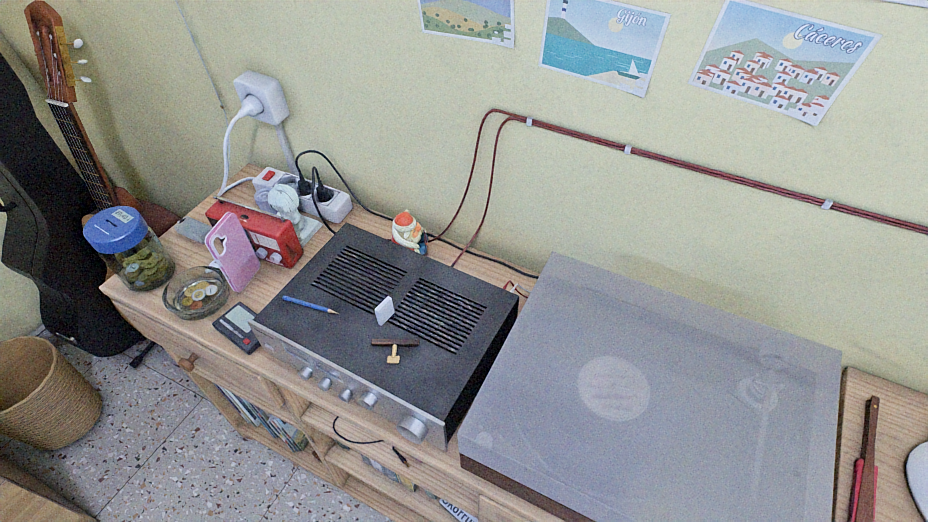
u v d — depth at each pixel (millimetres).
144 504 1494
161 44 1121
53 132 1603
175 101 1252
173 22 1052
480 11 722
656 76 671
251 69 1039
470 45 767
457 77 817
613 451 709
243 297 1010
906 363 801
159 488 1520
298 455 1487
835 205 676
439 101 868
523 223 977
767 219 739
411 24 790
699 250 831
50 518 1314
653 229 844
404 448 824
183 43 1083
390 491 1207
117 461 1571
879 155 618
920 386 819
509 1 693
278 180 1154
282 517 1462
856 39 552
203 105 1208
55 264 1425
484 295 875
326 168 1153
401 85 883
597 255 944
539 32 703
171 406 1673
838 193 669
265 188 1121
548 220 941
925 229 647
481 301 867
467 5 725
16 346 1534
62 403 1504
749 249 787
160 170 1556
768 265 791
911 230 656
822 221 704
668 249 858
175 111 1284
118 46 1203
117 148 1587
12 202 1355
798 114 625
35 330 1757
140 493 1513
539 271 1054
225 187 1205
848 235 702
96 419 1643
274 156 1217
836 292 770
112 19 1142
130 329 1756
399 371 790
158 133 1402
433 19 766
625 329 827
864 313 773
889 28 535
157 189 1663
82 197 1423
